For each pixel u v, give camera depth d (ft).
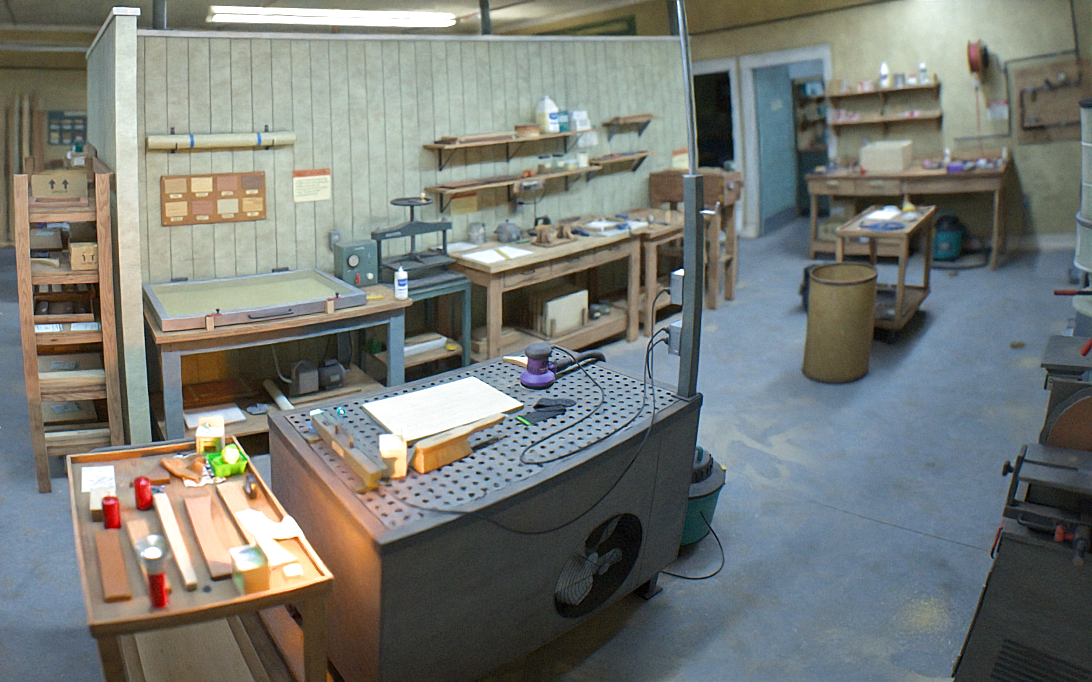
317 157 13.189
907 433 5.722
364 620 3.834
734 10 21.646
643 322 13.165
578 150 15.886
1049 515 1.623
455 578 3.919
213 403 10.376
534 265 12.126
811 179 16.011
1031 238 9.690
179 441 5.991
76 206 9.430
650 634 4.119
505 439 5.194
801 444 6.779
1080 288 5.141
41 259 9.394
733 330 12.146
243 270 12.196
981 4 12.290
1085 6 8.849
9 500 7.549
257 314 9.612
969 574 2.626
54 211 9.022
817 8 18.189
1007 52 11.352
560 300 12.745
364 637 3.790
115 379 8.723
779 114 21.225
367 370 12.642
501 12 29.927
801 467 6.196
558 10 29.938
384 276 12.464
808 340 9.065
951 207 12.605
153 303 9.908
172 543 4.015
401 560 3.802
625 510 4.652
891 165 13.654
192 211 12.003
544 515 4.312
